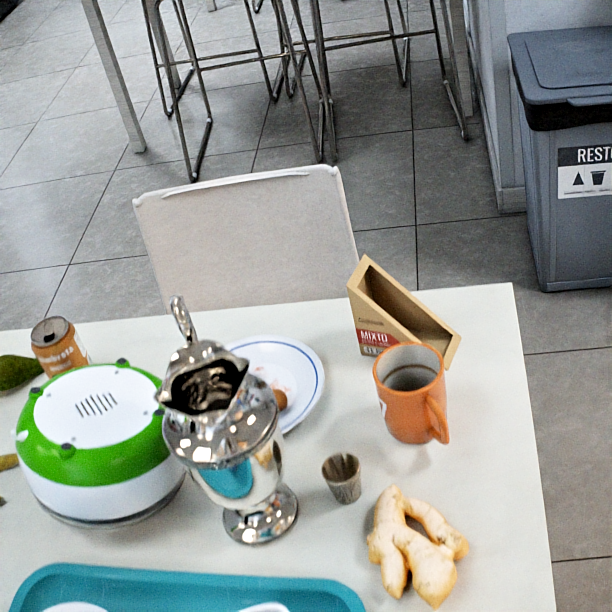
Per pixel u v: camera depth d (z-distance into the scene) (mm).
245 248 1420
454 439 934
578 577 1540
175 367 765
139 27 4367
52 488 831
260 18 4091
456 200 2558
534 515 838
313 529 876
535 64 1843
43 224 2921
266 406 775
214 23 4166
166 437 770
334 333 1104
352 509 887
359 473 867
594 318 2065
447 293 1124
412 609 783
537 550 806
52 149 3389
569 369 1953
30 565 897
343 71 3413
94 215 2894
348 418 987
